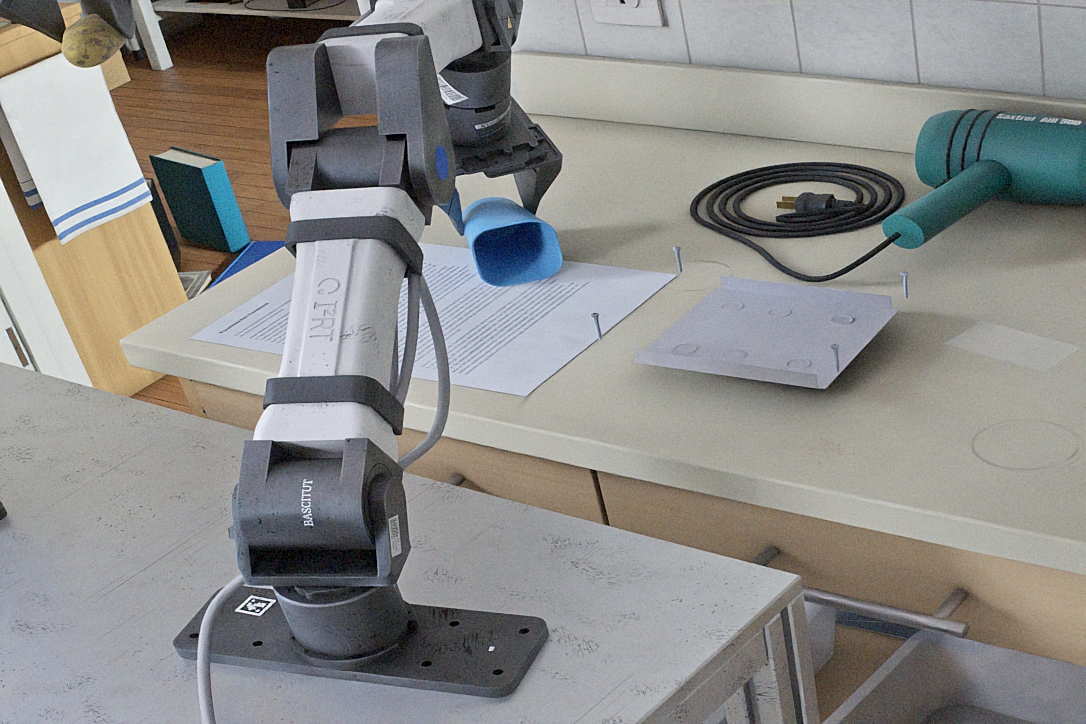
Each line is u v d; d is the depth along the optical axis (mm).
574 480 1214
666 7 1572
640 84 1628
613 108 1665
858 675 1699
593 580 1022
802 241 1389
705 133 1623
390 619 958
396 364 1029
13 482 1209
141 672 993
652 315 1307
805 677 1048
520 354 1277
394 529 934
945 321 1242
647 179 1541
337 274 987
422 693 947
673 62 1611
